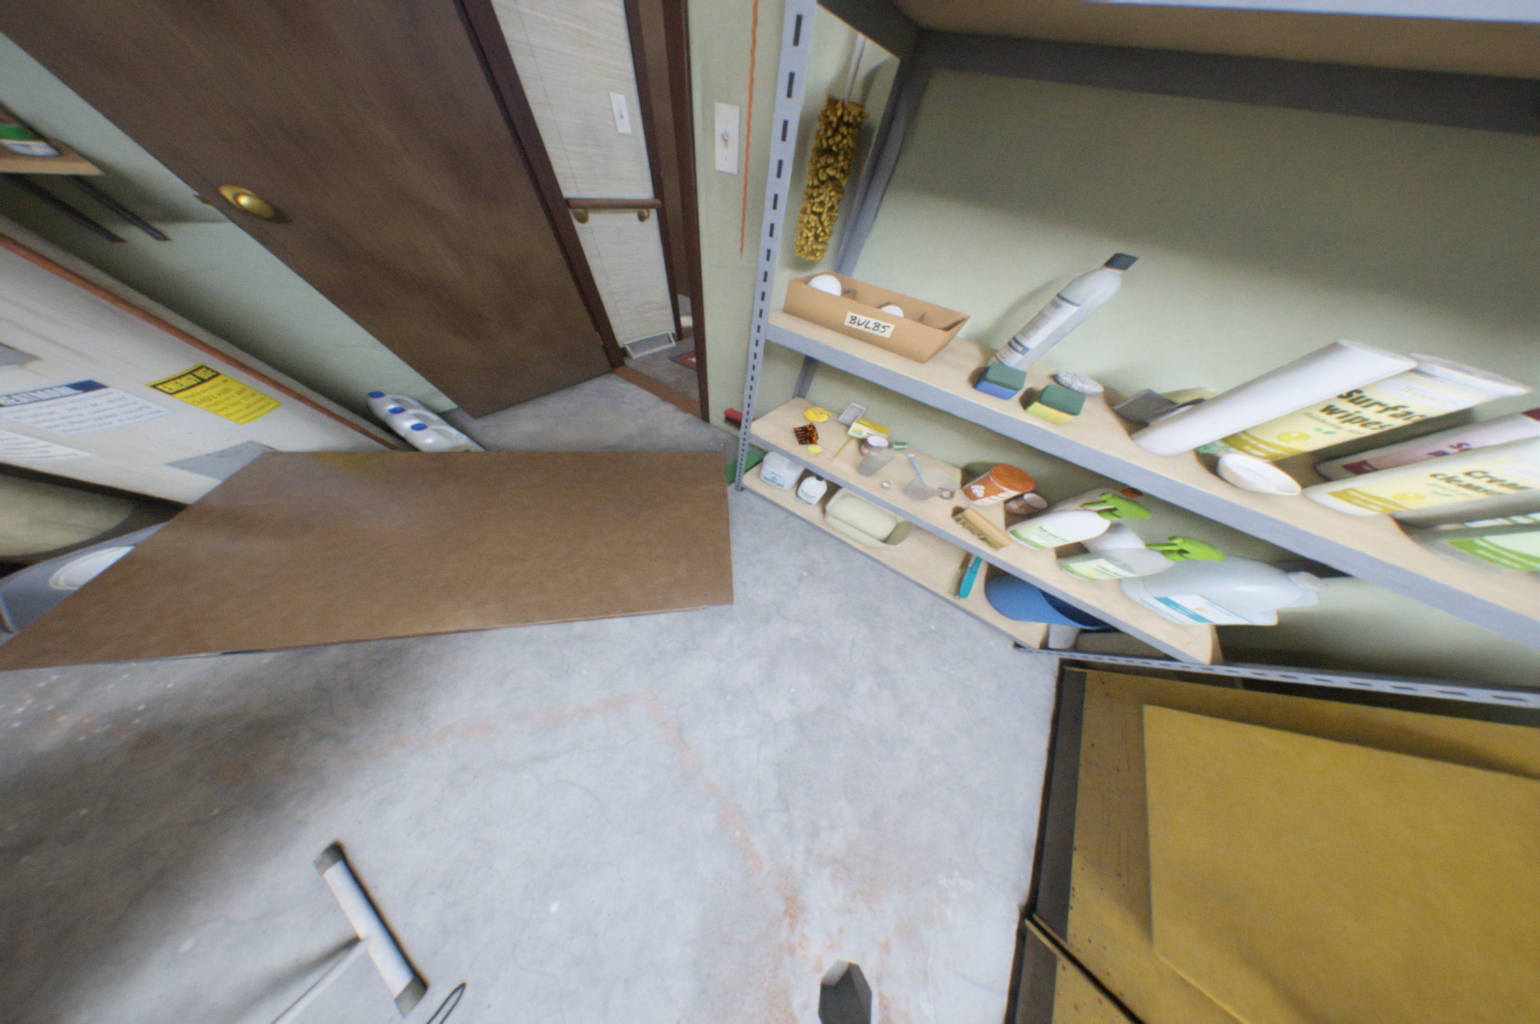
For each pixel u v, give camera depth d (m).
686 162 0.731
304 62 0.675
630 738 0.798
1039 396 0.490
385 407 1.204
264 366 0.839
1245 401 0.380
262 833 0.629
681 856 0.681
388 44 0.729
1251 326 0.476
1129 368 0.589
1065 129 0.436
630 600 0.650
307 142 0.735
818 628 1.042
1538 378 0.387
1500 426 0.378
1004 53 0.410
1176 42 0.335
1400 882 0.415
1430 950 0.377
